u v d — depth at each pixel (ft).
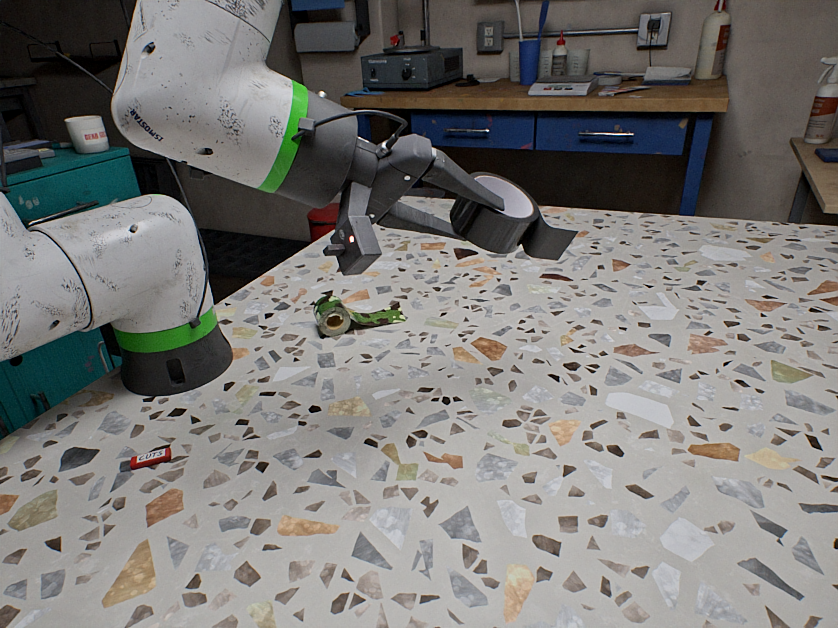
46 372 4.357
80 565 1.805
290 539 1.848
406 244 4.158
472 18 7.862
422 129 6.913
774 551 1.730
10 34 11.594
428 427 2.309
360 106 6.973
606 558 1.730
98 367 4.751
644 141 5.969
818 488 1.939
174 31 1.439
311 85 8.726
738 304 3.104
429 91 7.089
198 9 1.437
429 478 2.057
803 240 3.850
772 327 2.875
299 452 2.214
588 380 2.545
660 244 3.916
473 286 3.469
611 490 1.967
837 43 6.442
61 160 4.334
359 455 2.182
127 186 4.732
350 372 2.694
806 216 7.292
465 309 3.207
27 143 4.769
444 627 1.562
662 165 7.702
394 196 1.931
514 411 2.374
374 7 7.808
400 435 2.274
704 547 1.751
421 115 6.840
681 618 1.556
